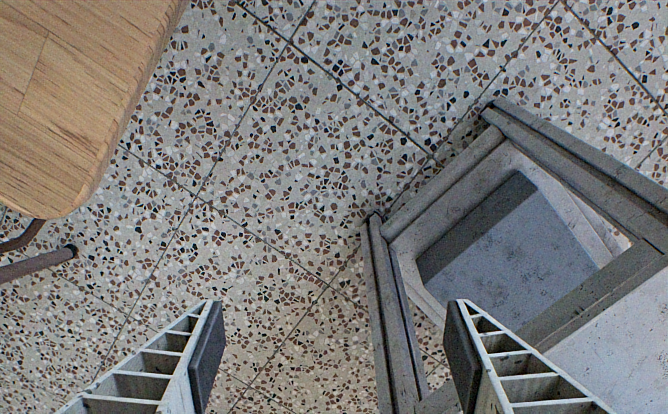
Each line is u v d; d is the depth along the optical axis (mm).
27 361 1221
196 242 1040
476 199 826
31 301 1128
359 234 1019
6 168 261
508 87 856
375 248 854
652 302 382
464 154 812
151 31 224
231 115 902
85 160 258
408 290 934
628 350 407
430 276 808
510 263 782
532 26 800
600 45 809
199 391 119
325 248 1038
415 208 850
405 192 968
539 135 665
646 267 386
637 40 799
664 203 405
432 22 806
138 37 226
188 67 858
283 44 834
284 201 987
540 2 779
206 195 985
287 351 1179
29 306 1136
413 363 605
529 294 809
